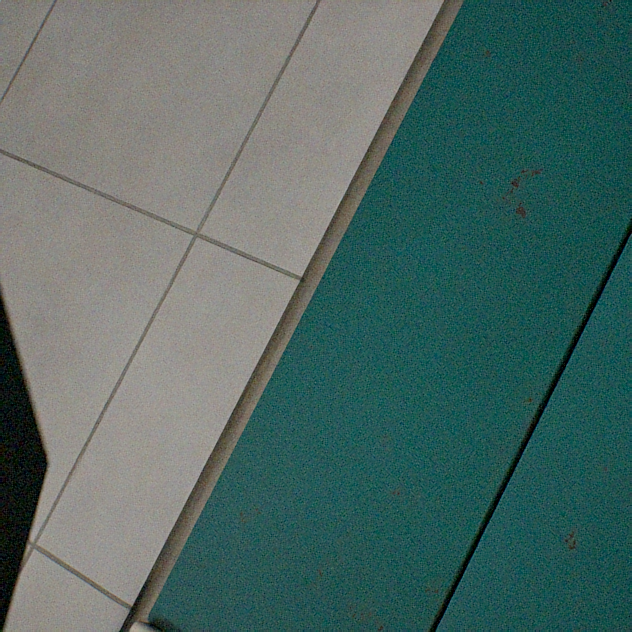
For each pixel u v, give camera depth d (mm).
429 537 690
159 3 903
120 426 809
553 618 648
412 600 683
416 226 750
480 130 751
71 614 782
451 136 758
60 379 841
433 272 737
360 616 693
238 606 726
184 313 814
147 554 772
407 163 766
